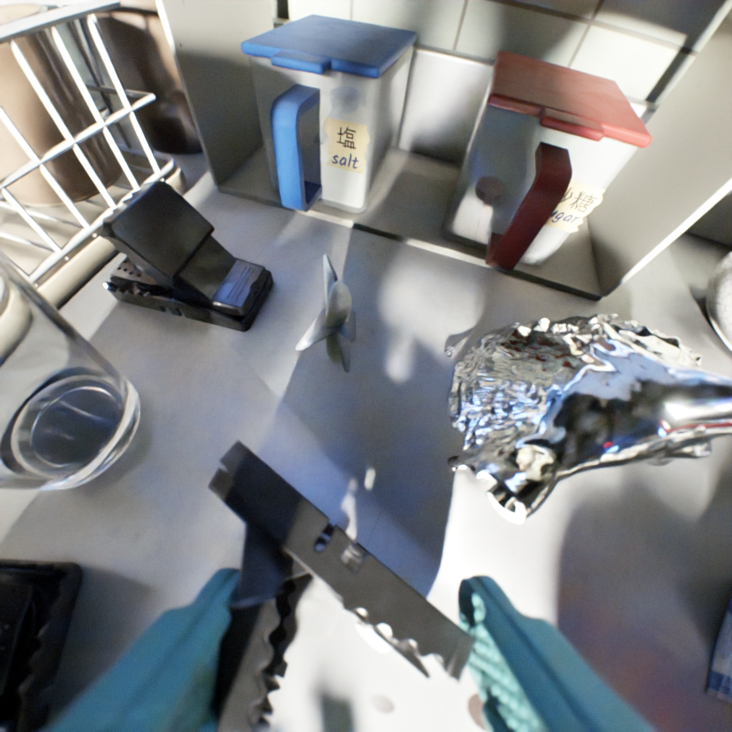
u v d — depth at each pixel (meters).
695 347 0.199
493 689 0.068
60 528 0.116
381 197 0.249
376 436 0.149
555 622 0.114
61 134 0.158
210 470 0.134
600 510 0.138
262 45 0.157
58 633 0.095
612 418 0.107
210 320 0.172
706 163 0.148
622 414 0.106
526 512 0.098
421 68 0.247
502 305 0.203
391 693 0.100
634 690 0.103
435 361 0.175
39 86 0.130
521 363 0.141
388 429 0.151
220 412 0.149
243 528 0.124
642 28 0.195
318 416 0.152
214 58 0.193
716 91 0.150
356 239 0.227
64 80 0.150
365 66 0.151
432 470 0.143
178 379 0.156
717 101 0.148
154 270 0.142
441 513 0.133
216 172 0.234
